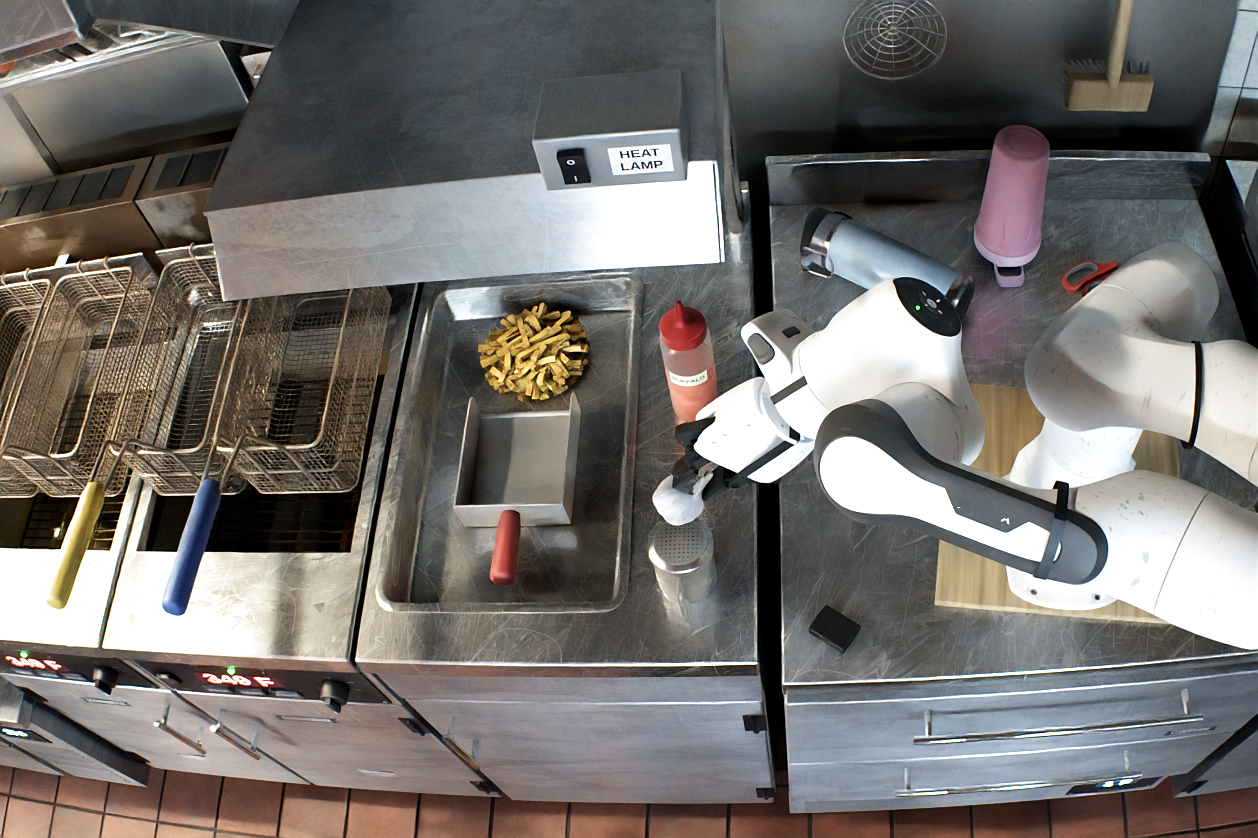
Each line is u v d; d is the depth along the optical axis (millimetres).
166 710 1584
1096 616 1192
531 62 999
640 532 1336
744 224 1586
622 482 1445
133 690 1547
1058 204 1546
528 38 1022
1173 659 1154
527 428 1506
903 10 1401
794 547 1308
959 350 906
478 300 1604
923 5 1390
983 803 1822
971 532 814
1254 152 1551
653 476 1376
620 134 838
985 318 1451
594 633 1272
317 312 1597
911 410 868
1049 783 1445
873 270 1440
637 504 1358
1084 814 1902
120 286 1569
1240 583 718
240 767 1926
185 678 1449
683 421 1414
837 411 874
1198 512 753
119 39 1254
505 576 1332
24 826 2150
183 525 1560
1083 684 1201
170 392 1580
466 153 939
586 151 854
